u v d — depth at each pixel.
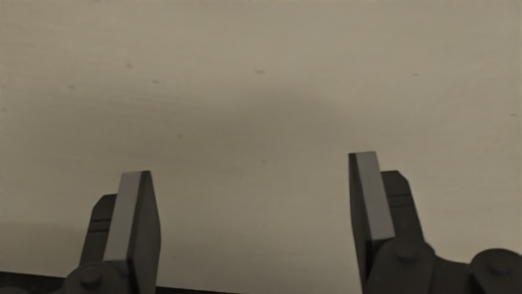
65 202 0.463
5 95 0.377
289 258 0.493
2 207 0.477
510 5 0.293
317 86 0.347
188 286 0.547
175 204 0.450
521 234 0.438
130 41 0.334
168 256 0.510
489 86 0.334
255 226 0.462
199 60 0.340
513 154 0.374
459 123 0.358
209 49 0.333
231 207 0.446
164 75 0.351
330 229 0.456
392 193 0.203
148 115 0.379
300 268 0.504
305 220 0.450
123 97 0.368
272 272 0.513
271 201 0.436
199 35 0.326
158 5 0.314
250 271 0.516
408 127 0.365
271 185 0.421
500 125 0.356
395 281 0.169
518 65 0.320
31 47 0.344
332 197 0.425
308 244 0.475
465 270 0.177
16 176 0.443
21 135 0.406
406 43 0.317
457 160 0.383
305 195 0.426
